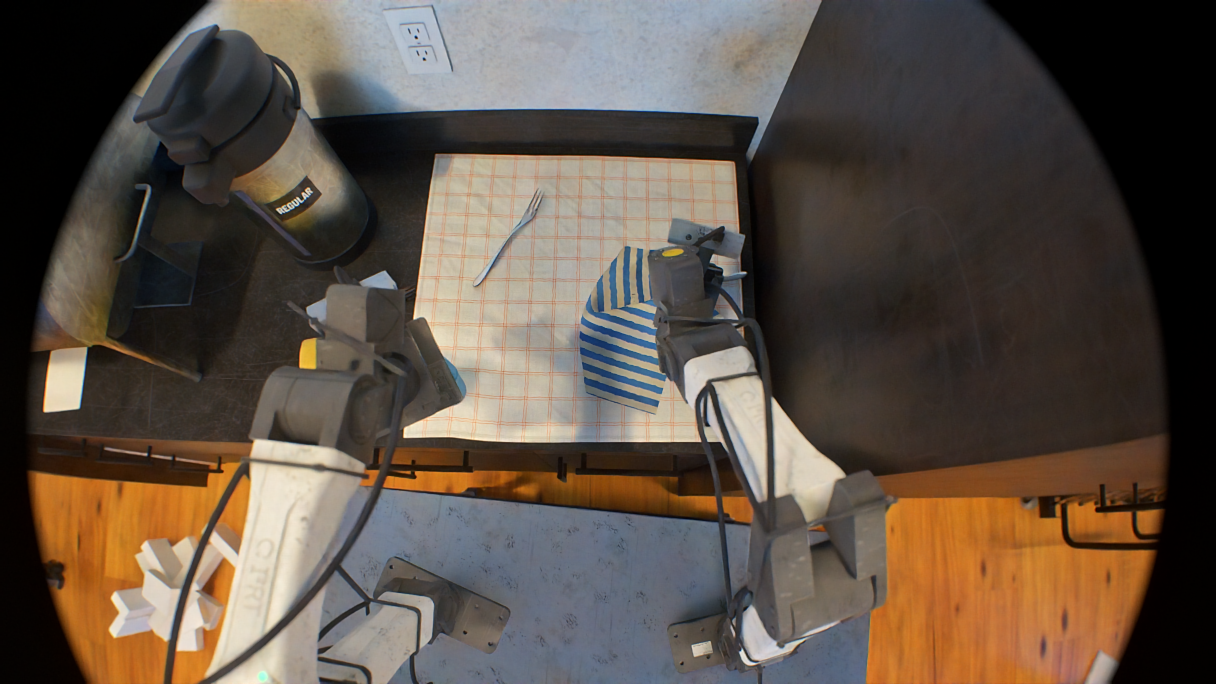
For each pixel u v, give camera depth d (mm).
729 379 447
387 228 829
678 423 776
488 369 781
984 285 329
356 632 472
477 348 794
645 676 707
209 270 817
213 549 1568
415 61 668
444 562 731
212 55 466
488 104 768
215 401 779
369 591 723
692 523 742
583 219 831
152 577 1417
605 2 586
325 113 769
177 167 845
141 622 1482
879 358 474
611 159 850
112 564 1594
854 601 357
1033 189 275
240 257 821
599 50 663
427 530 738
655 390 783
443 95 746
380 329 403
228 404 778
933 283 388
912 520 1639
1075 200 241
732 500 1649
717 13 595
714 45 647
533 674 706
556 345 795
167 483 1456
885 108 444
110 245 572
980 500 1650
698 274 510
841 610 358
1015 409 301
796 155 676
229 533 1591
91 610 1562
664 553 735
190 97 456
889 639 1575
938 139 369
